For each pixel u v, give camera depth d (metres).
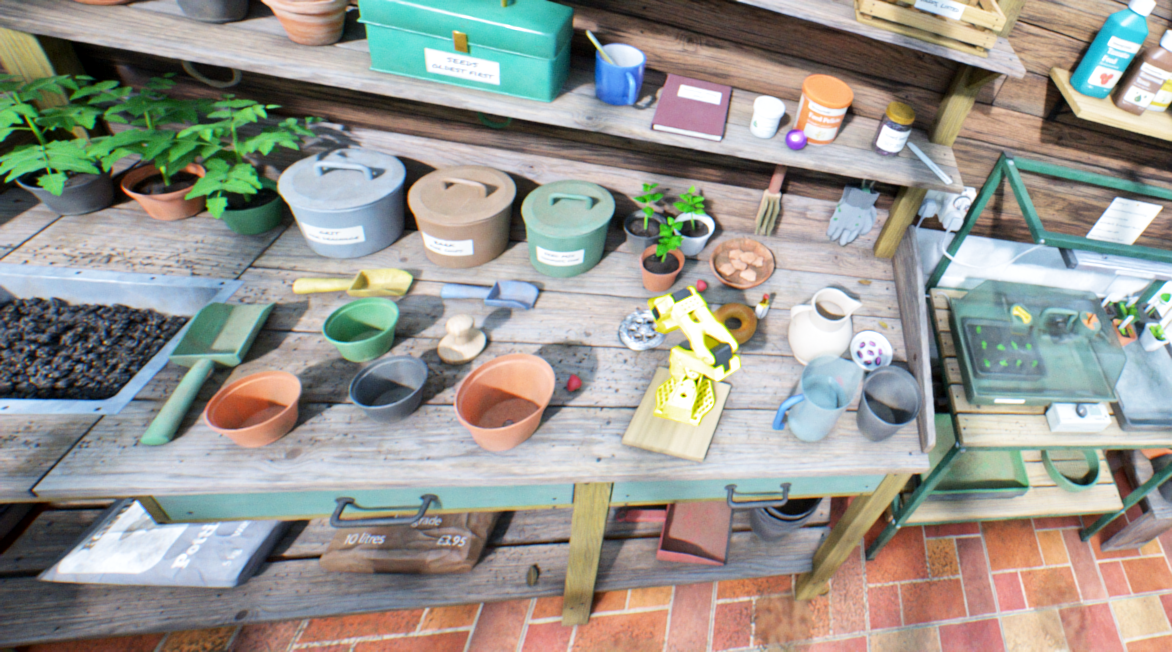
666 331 1.075
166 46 0.807
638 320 1.203
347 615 1.198
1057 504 1.871
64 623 1.052
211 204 0.910
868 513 1.336
